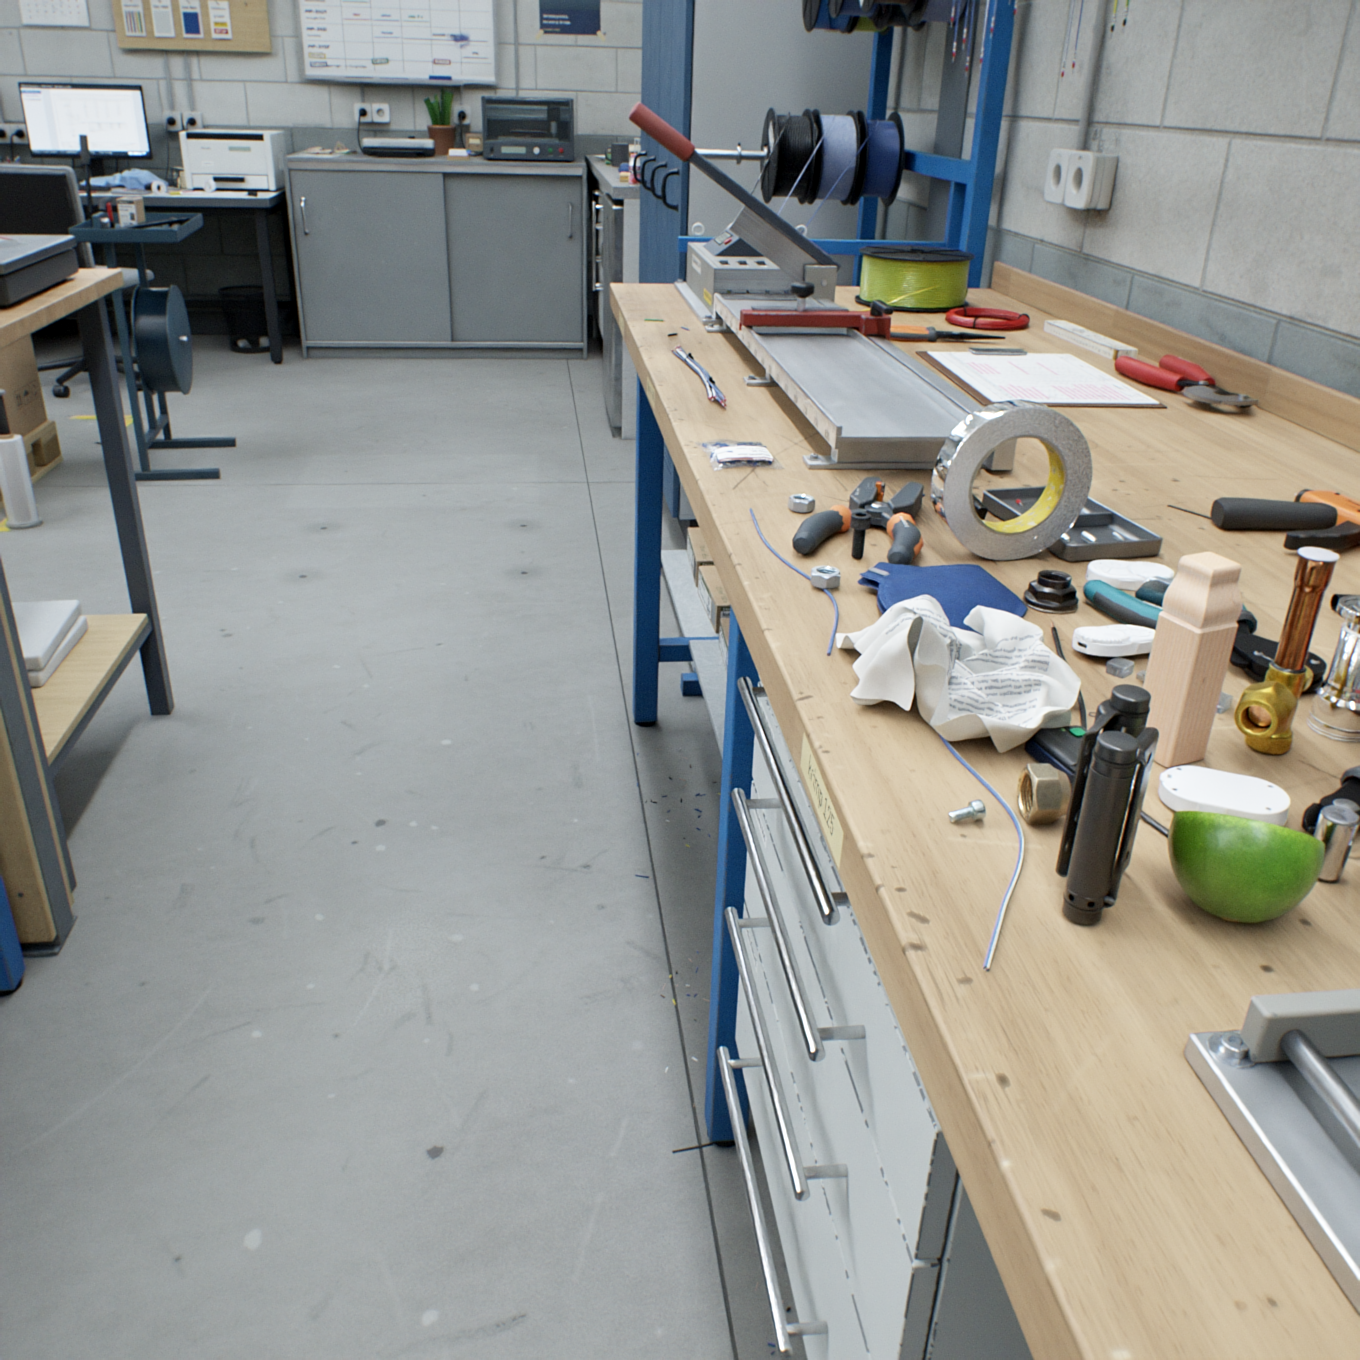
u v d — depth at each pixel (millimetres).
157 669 2515
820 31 2993
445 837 2184
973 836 605
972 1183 447
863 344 1546
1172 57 1717
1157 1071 461
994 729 657
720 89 3024
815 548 978
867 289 2088
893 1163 779
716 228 3170
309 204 5524
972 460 919
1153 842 604
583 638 2984
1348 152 1355
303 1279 1371
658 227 3667
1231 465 1243
